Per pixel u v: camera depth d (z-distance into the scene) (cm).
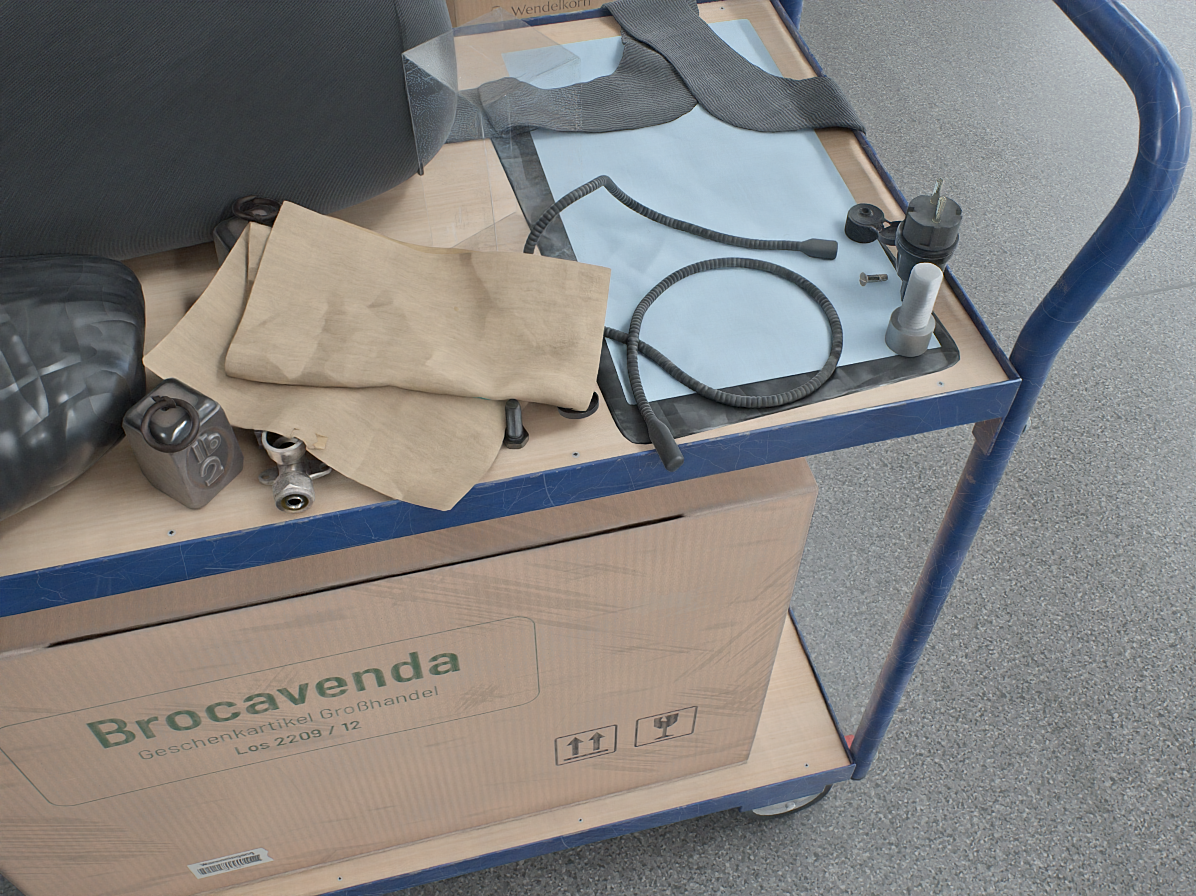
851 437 78.4
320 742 100.1
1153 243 212.8
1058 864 142.6
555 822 123.3
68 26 70.3
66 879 108.3
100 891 112.1
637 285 84.7
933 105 238.8
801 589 166.9
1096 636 162.3
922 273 76.0
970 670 159.0
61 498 72.9
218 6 72.1
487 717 103.8
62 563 69.9
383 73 77.3
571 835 121.8
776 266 84.9
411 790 111.7
